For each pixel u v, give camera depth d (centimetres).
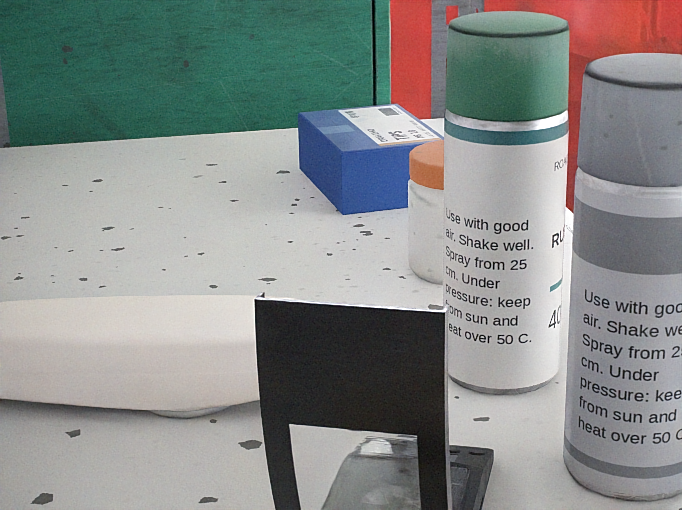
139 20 139.7
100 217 102.0
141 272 90.8
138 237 97.5
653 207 56.4
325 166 104.4
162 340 68.6
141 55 141.1
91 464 66.0
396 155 100.9
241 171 112.7
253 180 110.2
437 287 87.2
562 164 69.0
